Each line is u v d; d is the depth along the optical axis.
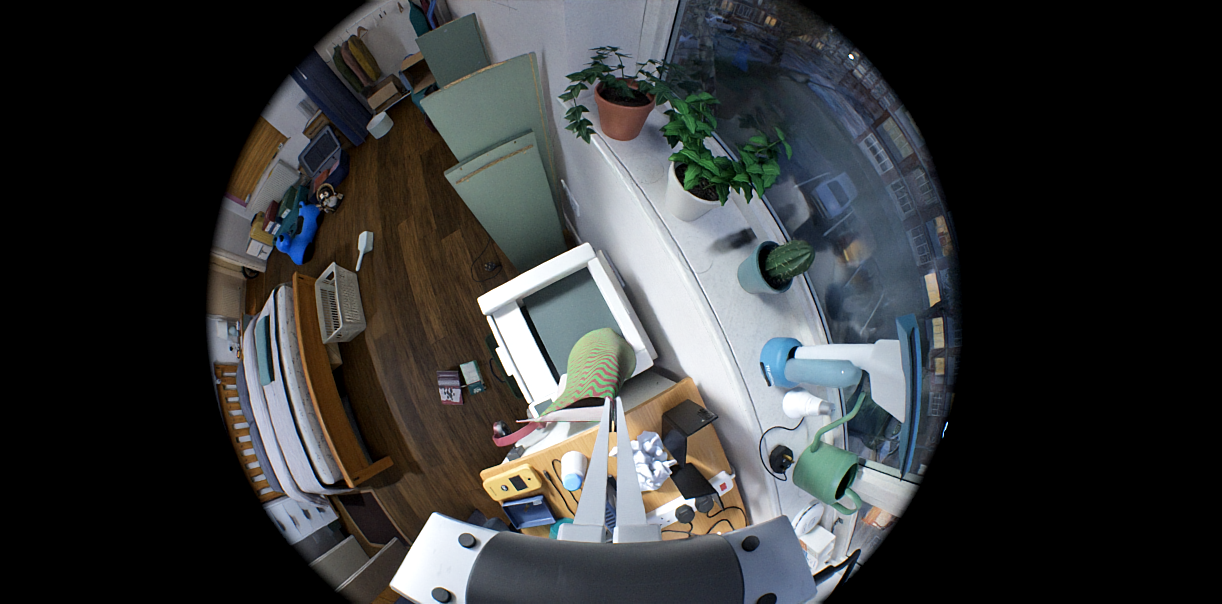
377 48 0.884
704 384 0.568
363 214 1.443
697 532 0.503
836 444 0.312
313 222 1.319
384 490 1.170
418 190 1.449
